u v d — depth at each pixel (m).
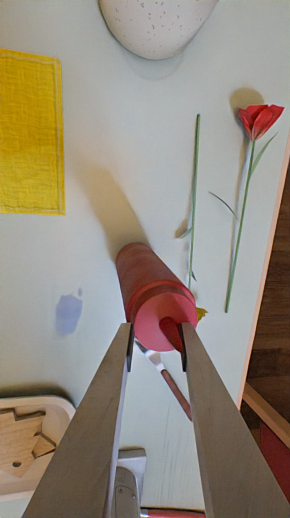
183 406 0.405
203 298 0.381
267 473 0.092
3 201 0.300
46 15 0.266
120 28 0.242
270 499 0.085
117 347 0.156
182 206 0.341
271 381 1.434
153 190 0.329
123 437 0.419
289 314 1.340
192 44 0.296
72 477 0.092
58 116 0.289
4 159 0.290
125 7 0.214
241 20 0.299
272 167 0.350
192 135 0.321
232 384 0.433
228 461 0.096
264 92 0.324
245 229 0.366
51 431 0.387
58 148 0.297
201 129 0.321
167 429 0.432
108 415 0.114
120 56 0.286
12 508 0.414
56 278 0.335
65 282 0.338
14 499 0.383
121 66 0.289
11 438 0.364
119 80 0.292
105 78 0.289
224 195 0.348
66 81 0.283
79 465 0.095
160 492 0.465
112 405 0.118
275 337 1.361
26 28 0.266
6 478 0.390
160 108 0.307
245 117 0.301
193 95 0.310
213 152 0.331
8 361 0.351
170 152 0.321
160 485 0.460
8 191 0.299
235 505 0.084
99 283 0.347
